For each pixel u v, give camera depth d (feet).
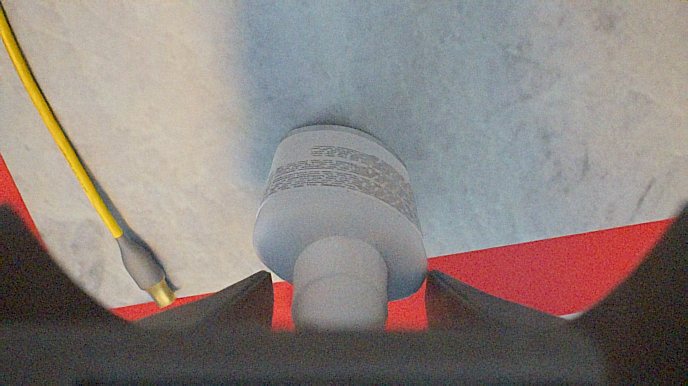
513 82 0.625
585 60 0.614
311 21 0.599
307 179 0.507
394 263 0.462
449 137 0.652
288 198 0.480
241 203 0.689
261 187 0.680
